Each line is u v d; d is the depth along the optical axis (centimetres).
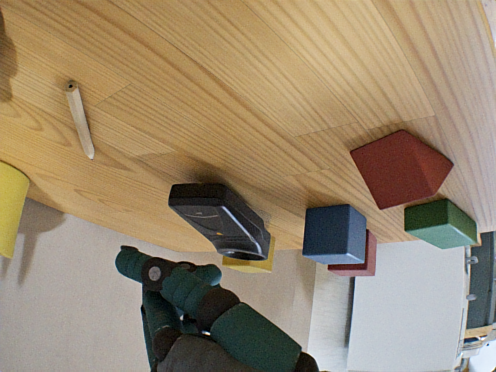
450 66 12.8
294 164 23.5
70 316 44.6
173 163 25.8
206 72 15.9
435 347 79.0
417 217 26.9
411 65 13.4
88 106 19.6
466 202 25.6
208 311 16.1
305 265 90.9
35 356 38.4
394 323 89.4
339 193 27.1
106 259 50.9
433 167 18.5
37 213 43.6
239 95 17.2
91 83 17.4
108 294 50.1
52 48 14.8
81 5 12.2
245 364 14.2
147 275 17.7
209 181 28.2
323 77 15.1
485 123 15.8
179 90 17.4
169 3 12.1
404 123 17.3
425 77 13.8
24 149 26.9
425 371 77.7
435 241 29.2
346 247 27.6
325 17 12.0
